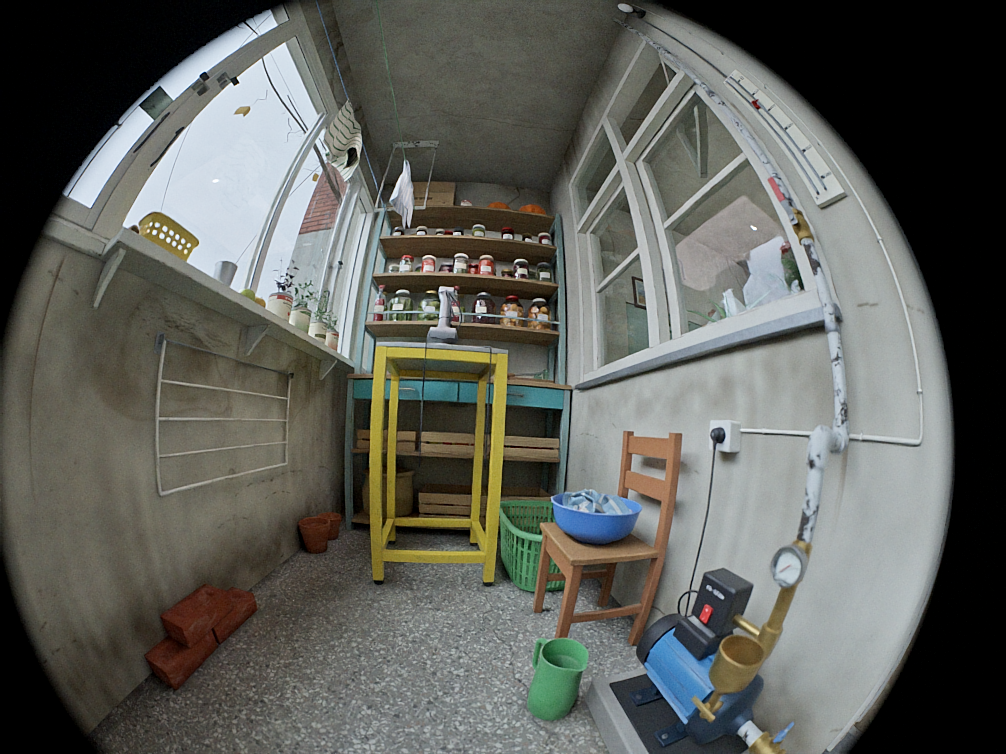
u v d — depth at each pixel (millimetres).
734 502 475
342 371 1671
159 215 209
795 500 307
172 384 469
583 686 534
